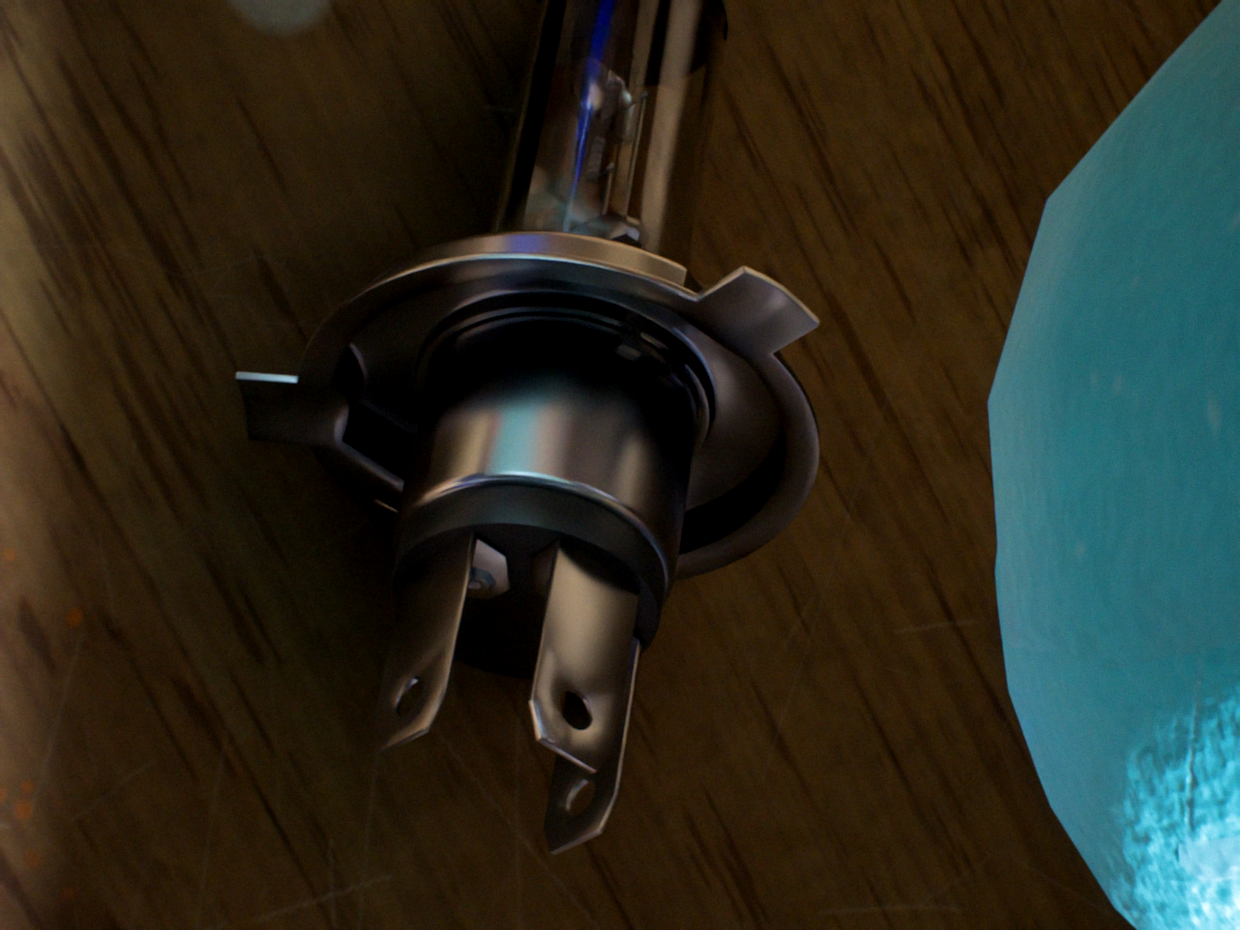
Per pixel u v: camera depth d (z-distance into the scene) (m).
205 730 0.267
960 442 0.325
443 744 0.281
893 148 0.326
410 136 0.289
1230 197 0.057
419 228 0.288
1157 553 0.057
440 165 0.291
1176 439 0.057
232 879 0.266
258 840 0.268
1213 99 0.059
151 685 0.264
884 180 0.325
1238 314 0.055
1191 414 0.056
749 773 0.301
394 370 0.271
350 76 0.286
